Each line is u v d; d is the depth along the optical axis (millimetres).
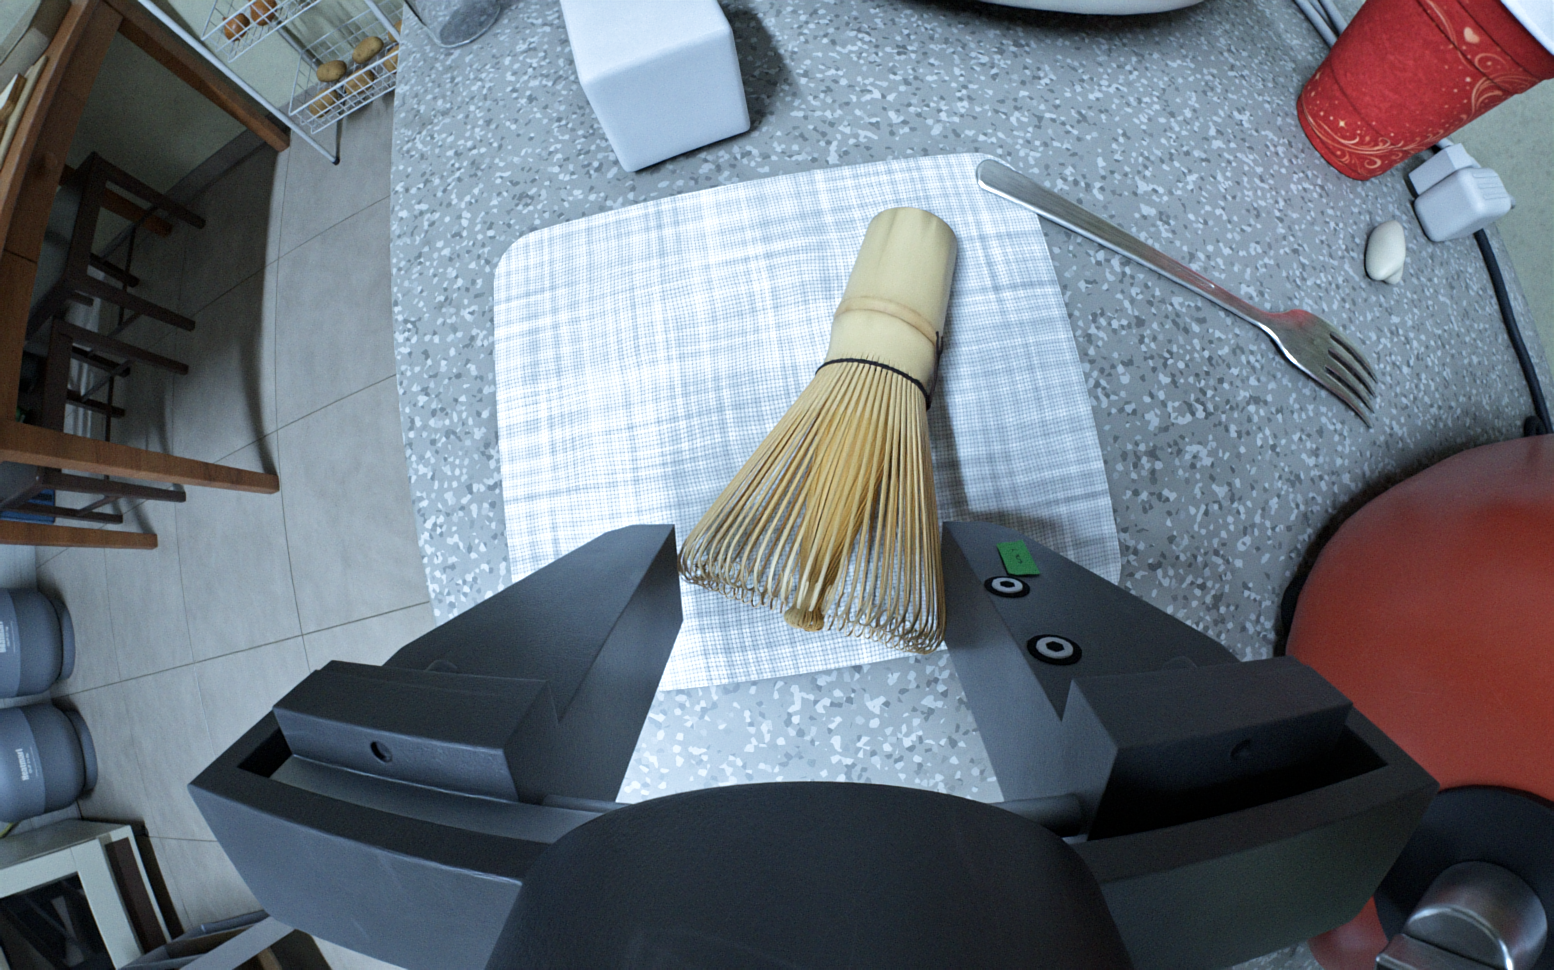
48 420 734
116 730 1076
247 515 1109
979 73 183
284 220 1206
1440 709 84
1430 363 159
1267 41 180
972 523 131
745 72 189
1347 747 52
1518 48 71
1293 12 182
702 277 177
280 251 1193
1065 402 166
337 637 1058
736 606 165
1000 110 181
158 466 775
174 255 1244
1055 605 93
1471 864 66
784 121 185
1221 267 170
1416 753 88
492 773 53
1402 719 94
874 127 182
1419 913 68
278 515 1102
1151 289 170
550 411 175
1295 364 157
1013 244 172
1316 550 156
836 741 161
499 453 177
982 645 100
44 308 796
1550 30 71
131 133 946
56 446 553
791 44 189
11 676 852
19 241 470
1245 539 159
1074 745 60
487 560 173
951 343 170
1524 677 65
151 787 1048
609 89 144
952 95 183
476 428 178
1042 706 71
